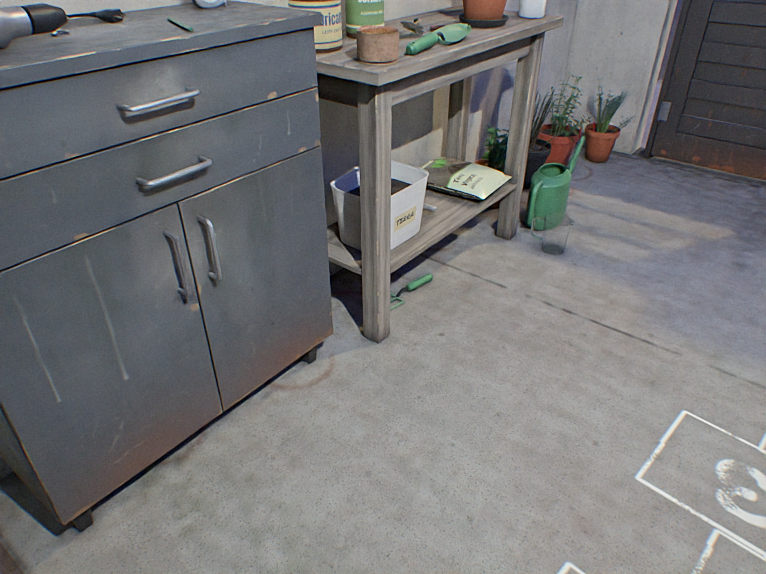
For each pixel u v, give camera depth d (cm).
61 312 95.6
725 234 231.0
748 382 159.4
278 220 128.4
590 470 134.6
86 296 98.2
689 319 183.6
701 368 164.2
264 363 141.9
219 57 102.4
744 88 261.0
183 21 107.0
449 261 213.4
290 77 116.8
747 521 123.4
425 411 150.3
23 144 82.3
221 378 131.6
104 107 89.5
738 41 255.6
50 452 103.2
